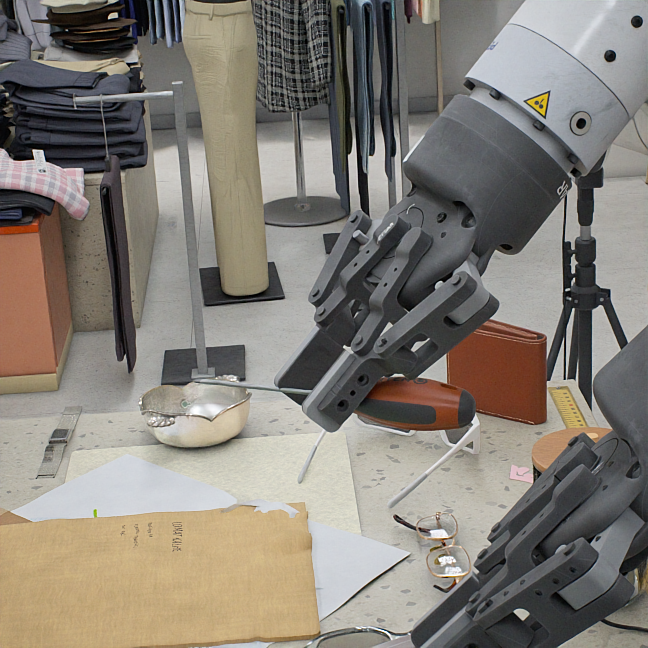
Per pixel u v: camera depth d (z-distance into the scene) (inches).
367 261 31.14
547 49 29.69
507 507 54.44
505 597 21.48
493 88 29.96
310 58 193.40
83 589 49.60
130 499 56.29
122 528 53.68
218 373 161.21
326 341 31.54
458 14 266.17
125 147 172.09
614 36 29.59
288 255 198.82
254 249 180.62
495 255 194.22
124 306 154.97
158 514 54.52
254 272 181.53
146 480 57.70
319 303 32.15
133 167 173.39
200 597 49.21
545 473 25.13
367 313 31.91
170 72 266.78
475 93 30.72
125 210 171.87
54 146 173.22
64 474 58.92
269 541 52.30
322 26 191.61
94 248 173.16
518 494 55.32
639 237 197.87
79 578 50.30
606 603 20.55
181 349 168.28
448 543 52.24
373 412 30.52
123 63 187.91
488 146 29.67
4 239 155.21
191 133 265.34
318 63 192.71
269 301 182.71
